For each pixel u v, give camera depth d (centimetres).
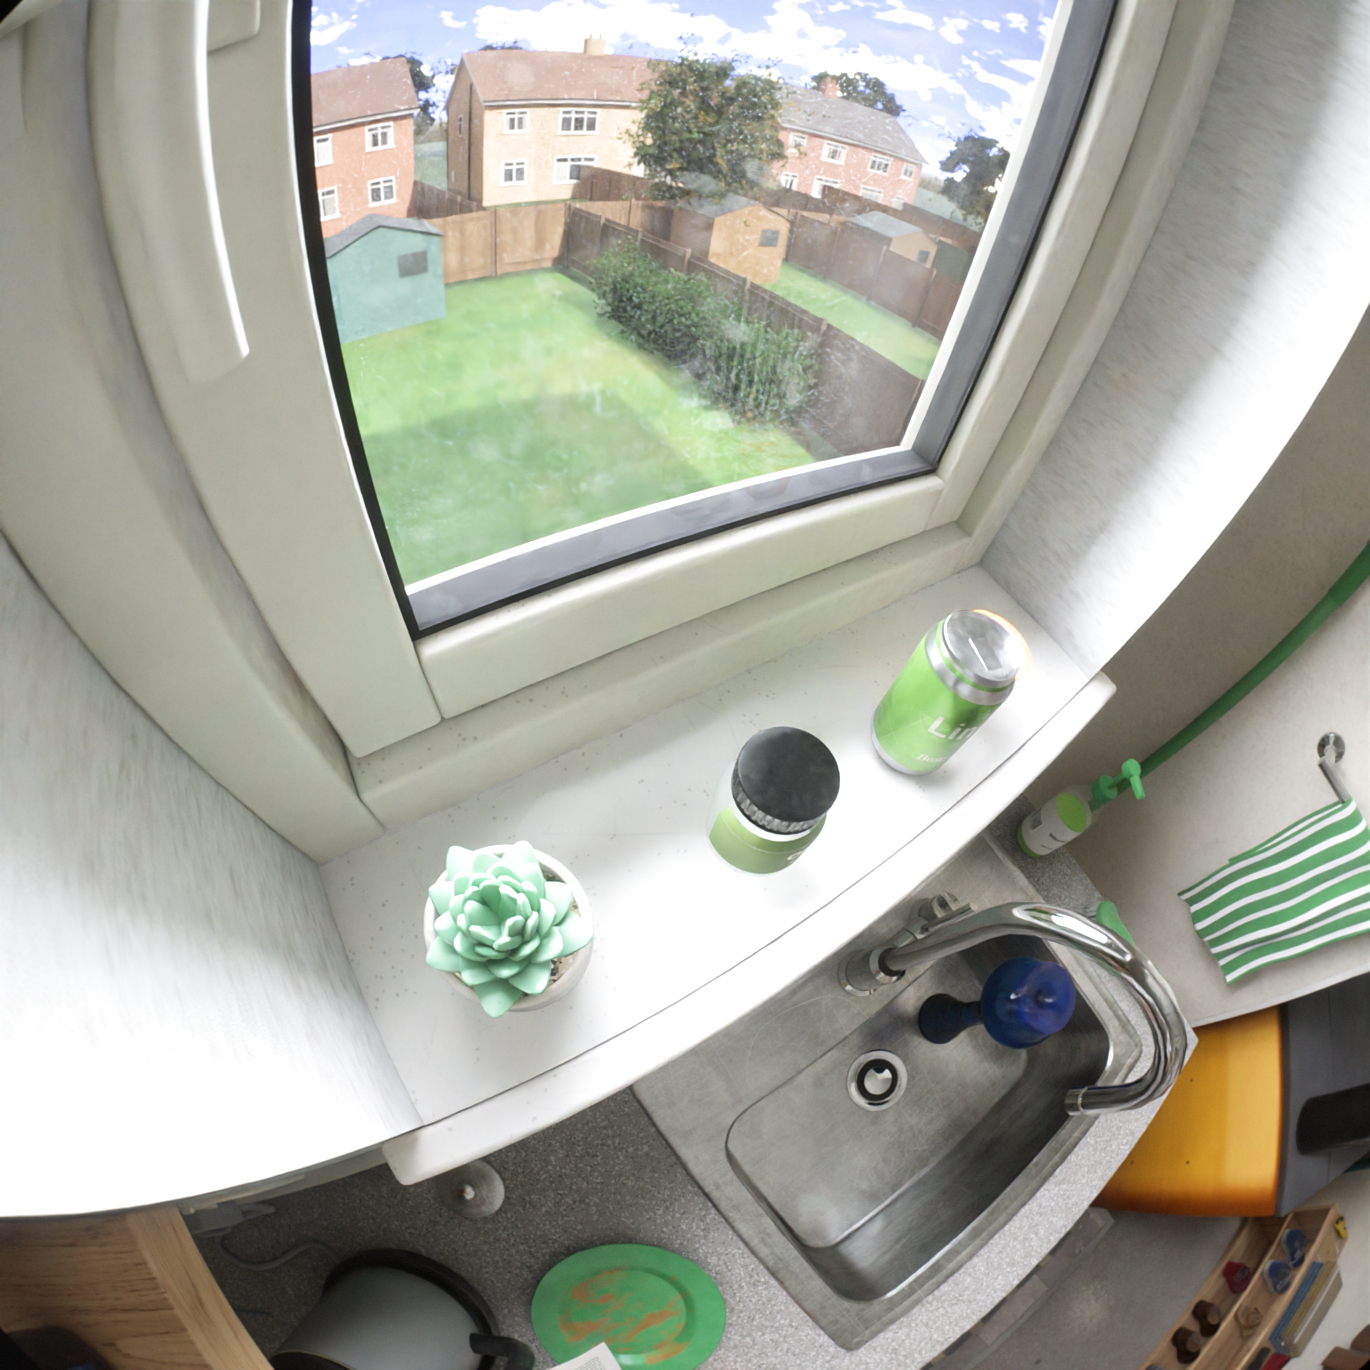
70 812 9.1
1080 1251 85.4
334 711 25.1
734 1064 49.1
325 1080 16.6
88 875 9.0
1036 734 44.6
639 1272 34.4
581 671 35.1
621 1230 37.4
